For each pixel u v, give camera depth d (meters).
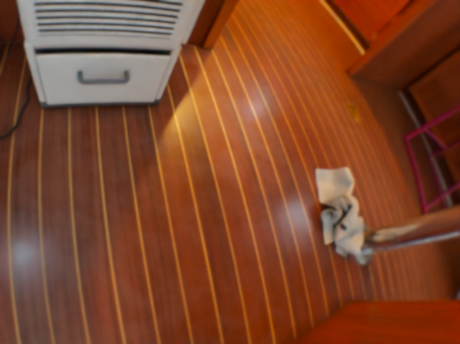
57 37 0.335
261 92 0.703
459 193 0.813
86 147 0.489
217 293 0.419
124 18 0.330
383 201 0.664
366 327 0.315
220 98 0.643
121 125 0.531
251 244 0.481
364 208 0.619
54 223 0.408
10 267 0.353
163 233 0.450
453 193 0.871
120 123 0.533
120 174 0.482
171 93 0.607
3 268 0.348
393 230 0.444
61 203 0.428
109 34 0.351
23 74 0.528
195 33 0.672
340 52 1.087
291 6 1.164
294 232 0.519
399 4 0.902
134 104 0.552
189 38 0.689
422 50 0.796
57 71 0.400
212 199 0.506
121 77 0.453
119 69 0.431
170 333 0.368
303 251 0.502
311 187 0.593
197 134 0.570
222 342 0.375
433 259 0.627
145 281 0.403
